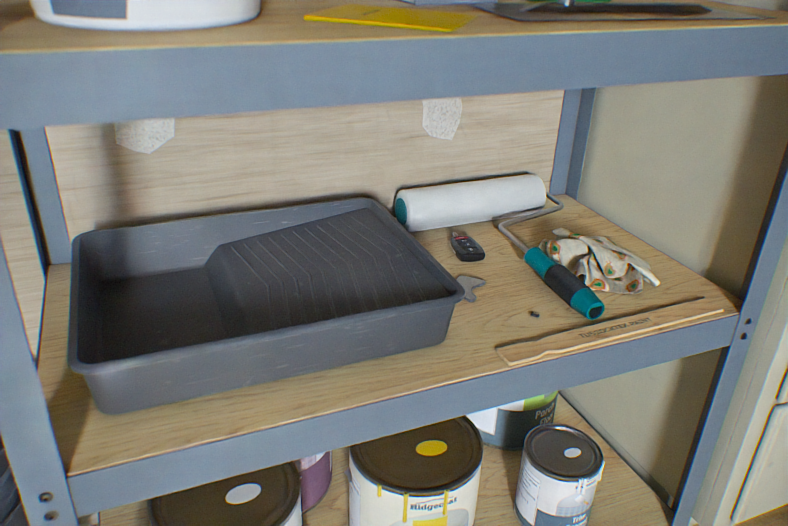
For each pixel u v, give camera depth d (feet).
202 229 2.713
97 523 3.455
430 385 2.119
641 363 2.471
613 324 2.452
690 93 2.824
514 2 2.312
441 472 2.569
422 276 2.403
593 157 3.474
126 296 2.528
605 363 2.388
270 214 2.803
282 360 2.068
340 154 3.058
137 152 2.707
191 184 2.852
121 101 1.380
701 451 2.911
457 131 3.244
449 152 3.280
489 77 1.689
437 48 1.599
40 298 2.819
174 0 1.512
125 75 1.361
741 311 2.563
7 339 1.502
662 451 3.324
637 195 3.214
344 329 2.096
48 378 2.091
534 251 2.761
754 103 2.548
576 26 1.822
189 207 2.893
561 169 3.584
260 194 2.994
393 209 3.301
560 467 2.925
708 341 2.574
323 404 2.021
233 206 2.970
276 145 2.921
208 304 2.495
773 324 2.617
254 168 2.929
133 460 1.799
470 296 2.604
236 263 2.606
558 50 1.732
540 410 3.485
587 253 2.846
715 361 2.919
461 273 2.796
